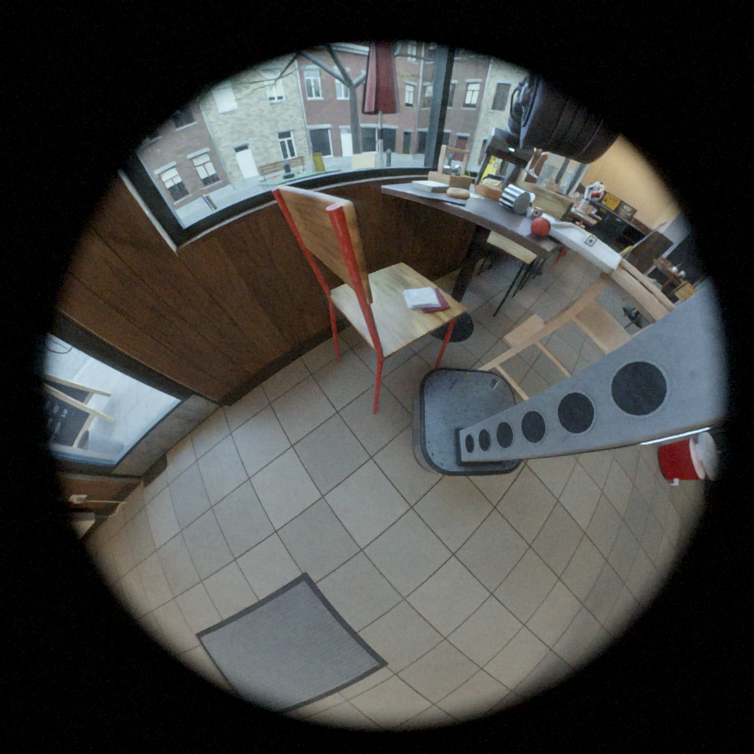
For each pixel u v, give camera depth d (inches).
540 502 27.27
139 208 7.09
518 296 54.36
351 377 39.17
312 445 32.64
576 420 7.31
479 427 18.13
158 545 20.21
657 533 18.71
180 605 15.39
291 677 12.47
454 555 24.29
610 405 5.51
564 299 56.57
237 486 28.39
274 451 31.84
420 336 20.93
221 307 21.50
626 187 56.15
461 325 45.68
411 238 35.92
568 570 20.44
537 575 21.09
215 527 24.40
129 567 15.61
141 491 24.64
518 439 11.93
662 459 26.01
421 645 16.96
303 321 35.02
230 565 21.59
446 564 23.66
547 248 12.56
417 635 17.93
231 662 11.84
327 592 21.36
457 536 25.73
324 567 23.33
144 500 23.89
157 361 18.23
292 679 12.27
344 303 23.44
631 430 4.43
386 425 34.58
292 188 9.24
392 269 27.37
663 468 25.11
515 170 10.42
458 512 27.55
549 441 9.02
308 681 12.46
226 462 30.24
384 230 30.30
